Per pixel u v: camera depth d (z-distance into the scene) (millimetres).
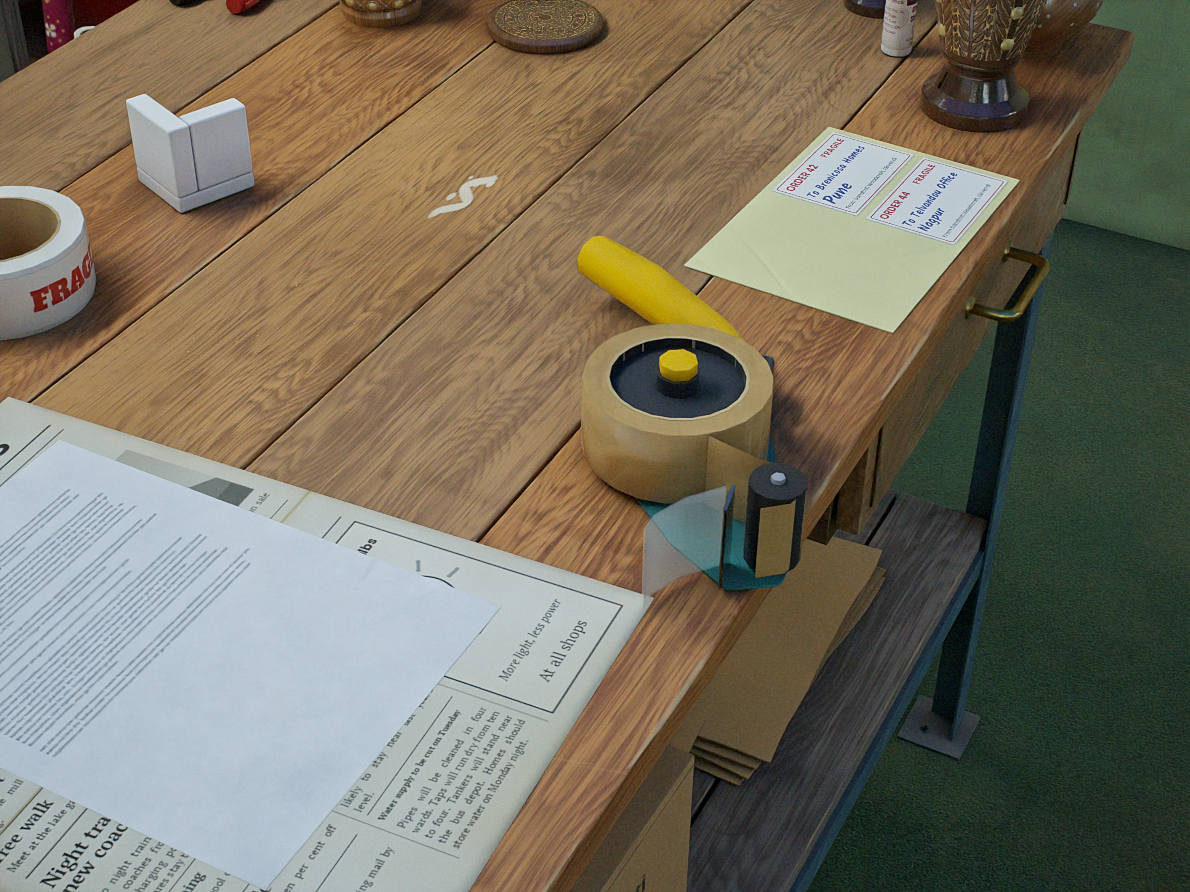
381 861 840
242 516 1027
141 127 1272
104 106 1402
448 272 1225
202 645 948
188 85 1429
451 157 1345
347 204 1292
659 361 1039
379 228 1267
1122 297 2657
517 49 1477
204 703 916
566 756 891
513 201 1297
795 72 1455
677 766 1275
